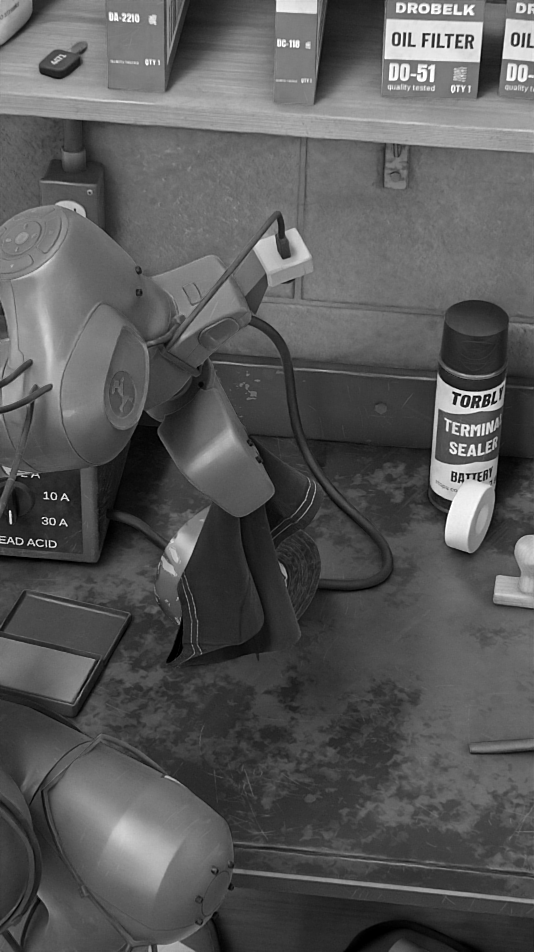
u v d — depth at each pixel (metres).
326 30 2.168
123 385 1.665
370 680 2.221
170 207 2.391
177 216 2.396
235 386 2.485
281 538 2.014
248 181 2.363
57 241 1.652
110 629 2.265
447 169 2.328
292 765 2.130
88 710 2.182
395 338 2.453
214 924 2.811
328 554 2.366
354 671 2.230
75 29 2.160
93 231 1.682
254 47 2.139
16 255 1.668
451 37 2.035
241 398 2.493
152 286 1.749
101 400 1.642
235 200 2.377
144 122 2.067
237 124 2.057
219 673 2.225
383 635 2.271
